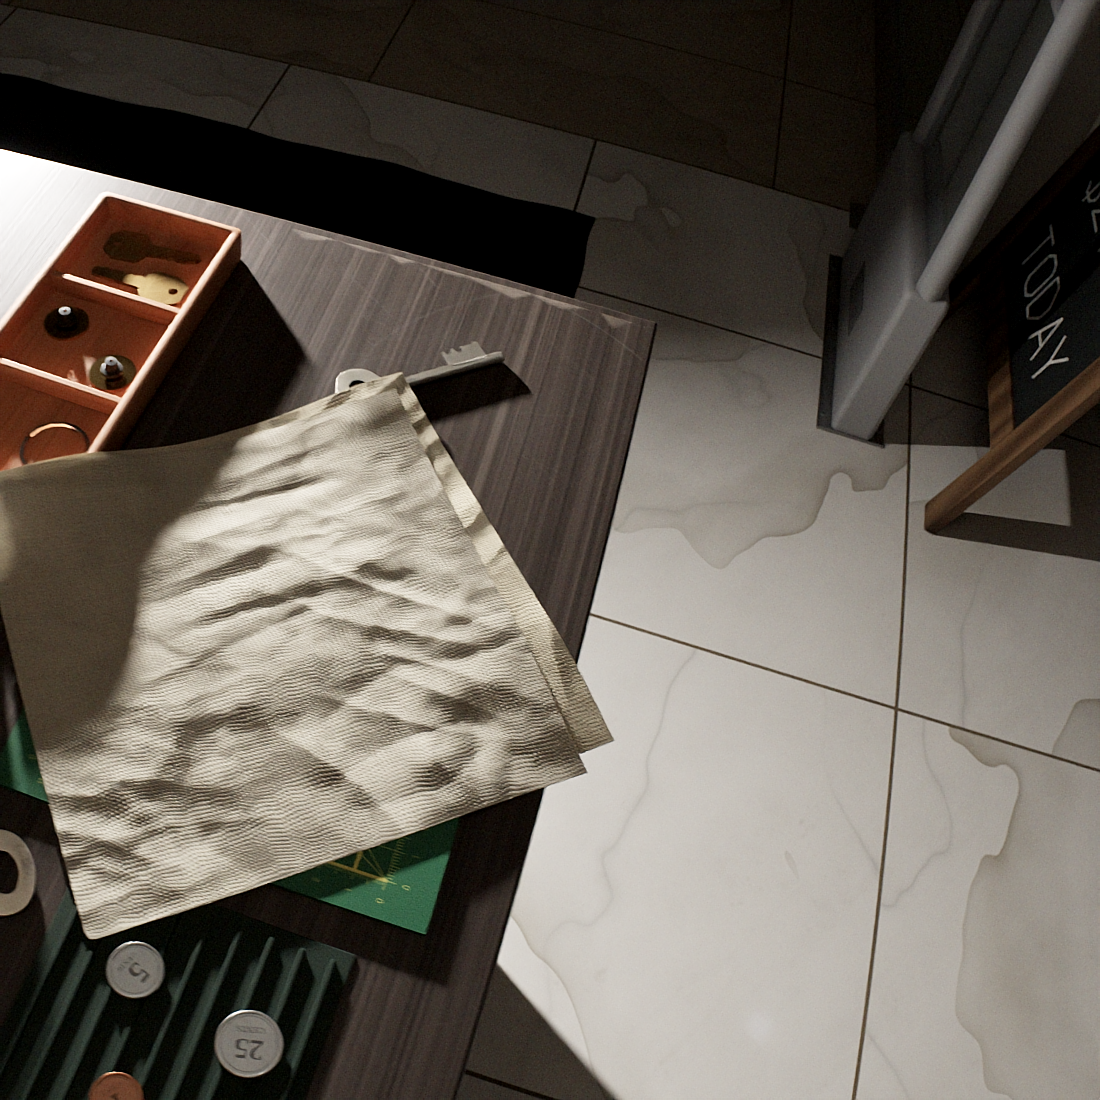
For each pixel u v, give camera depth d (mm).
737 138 2228
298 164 2117
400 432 574
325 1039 409
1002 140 1329
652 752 1448
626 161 2165
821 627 1563
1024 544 1654
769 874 1351
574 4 2505
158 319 612
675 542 1643
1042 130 1696
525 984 1273
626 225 2052
